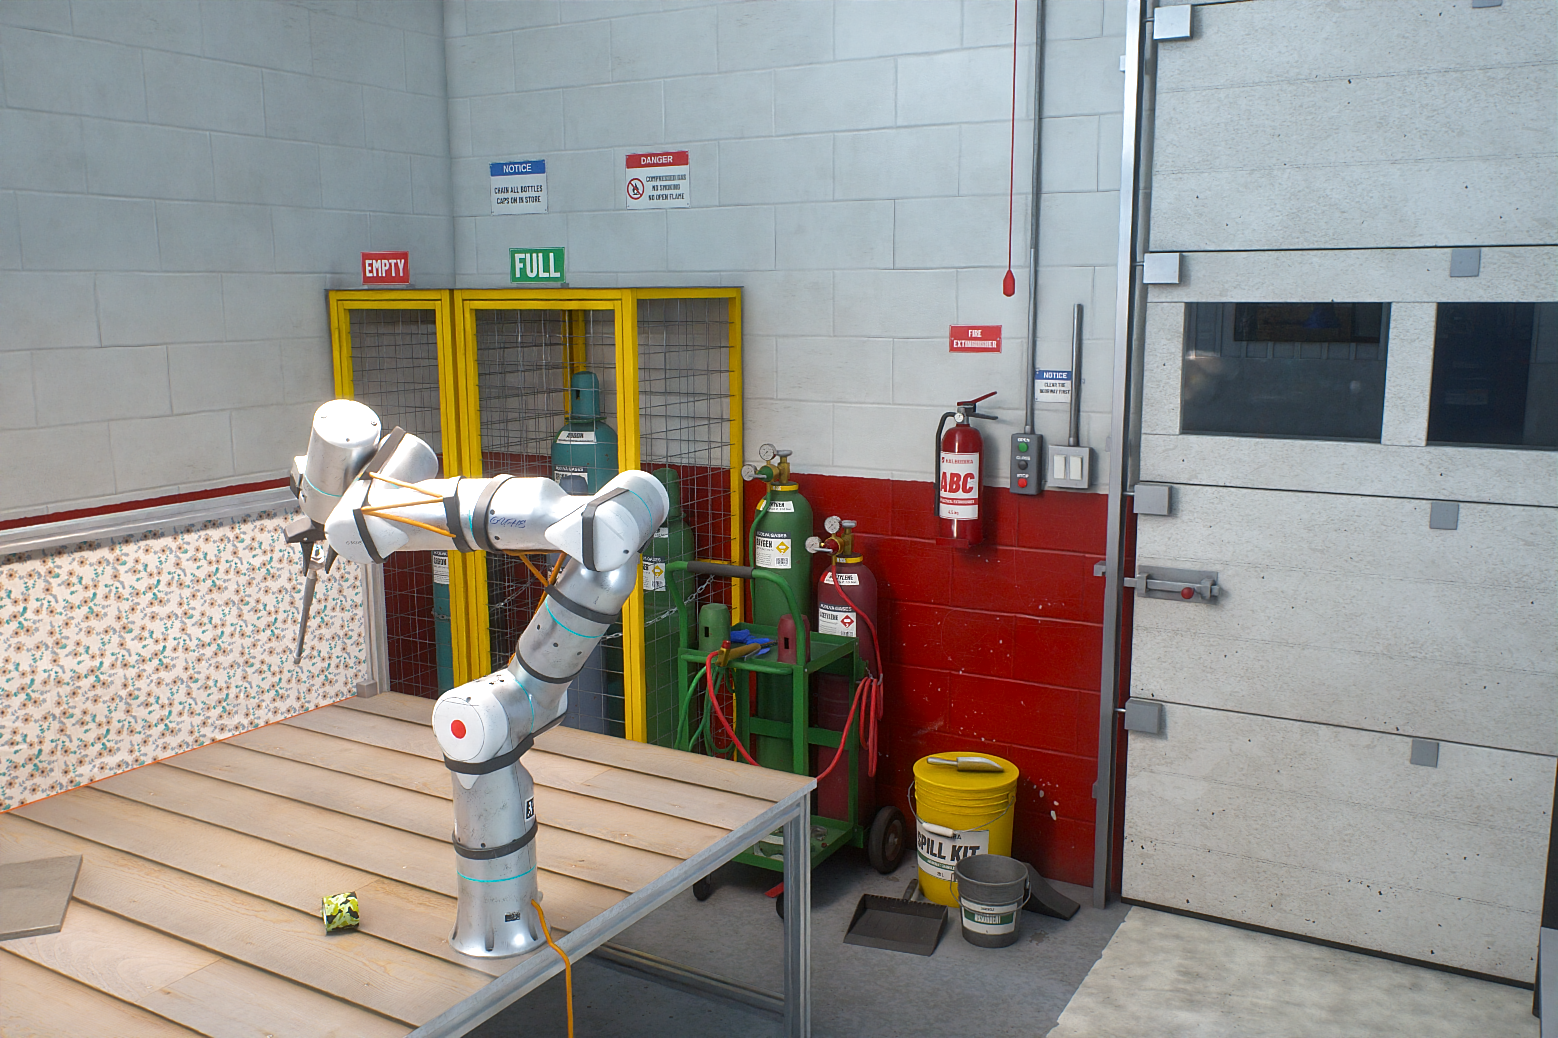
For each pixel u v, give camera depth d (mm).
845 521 4012
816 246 4113
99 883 2368
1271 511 3532
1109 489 3662
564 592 2015
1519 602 3283
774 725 4121
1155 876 3843
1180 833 3788
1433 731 3424
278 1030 1893
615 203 4444
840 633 3986
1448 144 3204
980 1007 3342
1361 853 3557
